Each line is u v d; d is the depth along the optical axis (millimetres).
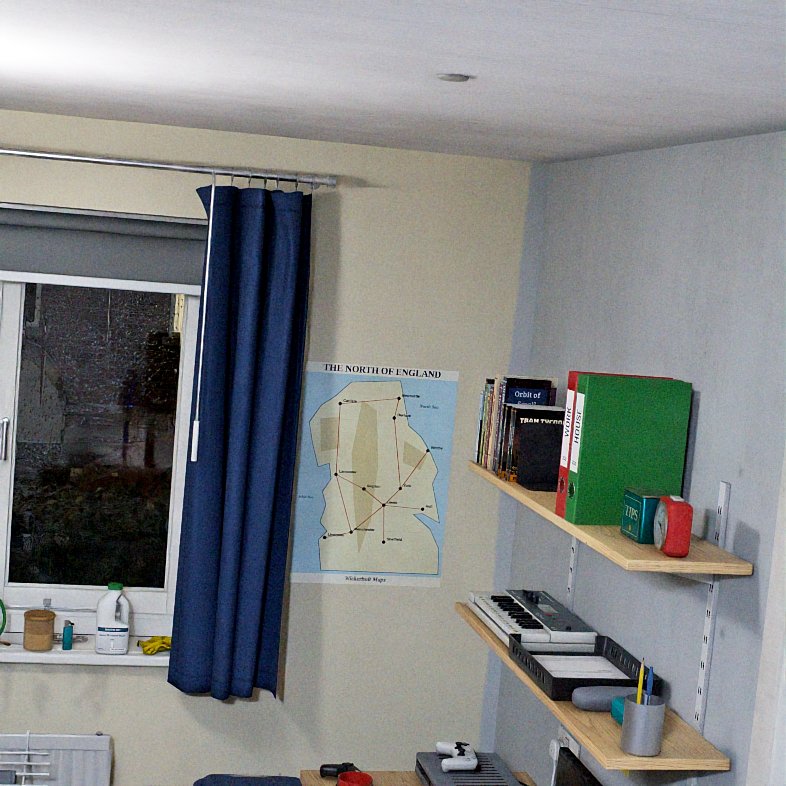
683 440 2835
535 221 3898
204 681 3706
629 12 1531
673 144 3007
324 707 3937
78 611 3929
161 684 3838
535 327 3915
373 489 3892
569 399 2852
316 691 3927
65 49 2264
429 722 4003
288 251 3594
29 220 3662
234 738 3896
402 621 3953
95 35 2071
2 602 3742
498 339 3915
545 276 3856
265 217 3655
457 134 3218
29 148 3610
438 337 3881
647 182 3179
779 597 2439
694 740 2669
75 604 3939
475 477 3947
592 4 1503
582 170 3613
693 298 2897
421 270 3850
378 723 3974
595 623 3325
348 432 3860
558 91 2273
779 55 1727
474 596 3493
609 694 2796
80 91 2946
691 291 2909
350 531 3893
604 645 3185
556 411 3264
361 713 3960
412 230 3832
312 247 3784
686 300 2931
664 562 2506
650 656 2997
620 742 2591
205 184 3709
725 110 2331
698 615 2780
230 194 3595
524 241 3898
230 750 3897
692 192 2934
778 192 2561
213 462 3629
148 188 3681
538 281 3914
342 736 3957
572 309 3623
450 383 3900
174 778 3875
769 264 2579
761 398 2578
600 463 2789
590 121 2689
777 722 2443
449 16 1655
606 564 3280
